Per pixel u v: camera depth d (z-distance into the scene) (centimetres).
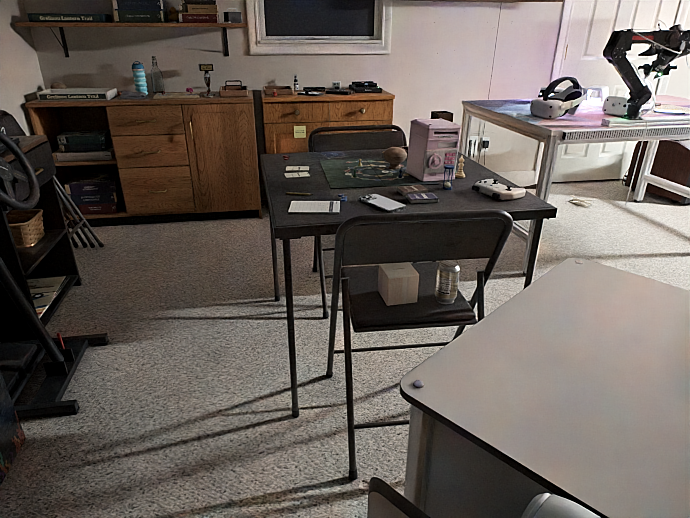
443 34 347.6
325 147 221.9
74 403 167.0
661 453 42.4
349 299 150.1
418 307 144.7
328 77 346.2
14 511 134.5
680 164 358.3
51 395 170.5
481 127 382.5
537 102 254.5
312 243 300.6
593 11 360.8
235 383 182.9
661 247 296.9
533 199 155.6
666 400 48.4
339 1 329.4
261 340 207.9
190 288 248.8
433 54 352.3
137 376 186.4
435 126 164.6
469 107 307.1
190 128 300.1
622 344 57.0
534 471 40.7
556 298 66.5
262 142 357.5
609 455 42.2
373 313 141.6
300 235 136.1
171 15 304.8
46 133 303.1
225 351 200.8
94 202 317.0
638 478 40.1
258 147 358.5
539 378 51.4
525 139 393.5
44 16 279.4
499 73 366.7
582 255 286.1
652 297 66.9
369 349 173.3
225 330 214.6
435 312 142.3
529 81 373.5
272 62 335.5
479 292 143.3
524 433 44.5
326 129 223.3
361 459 151.1
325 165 191.4
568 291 68.3
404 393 49.5
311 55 338.0
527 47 362.1
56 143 317.1
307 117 316.9
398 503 41.5
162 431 161.2
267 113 311.4
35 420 165.5
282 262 276.4
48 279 241.7
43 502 137.1
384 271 145.1
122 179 309.1
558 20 357.7
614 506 37.7
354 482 143.4
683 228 325.0
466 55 356.7
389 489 42.5
